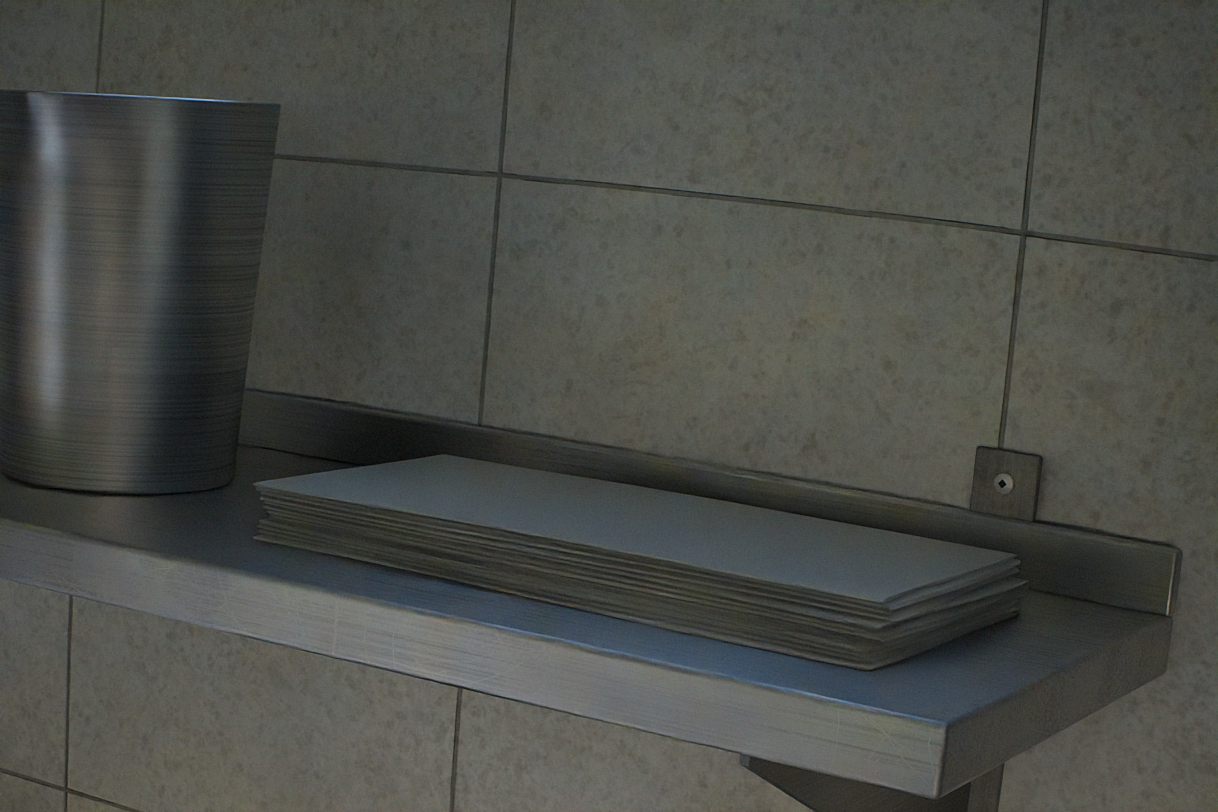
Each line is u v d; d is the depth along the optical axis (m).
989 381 1.056
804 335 1.102
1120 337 1.019
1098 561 1.014
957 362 1.063
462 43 1.174
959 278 1.055
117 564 0.964
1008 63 1.024
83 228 1.037
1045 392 1.043
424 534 0.952
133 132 1.024
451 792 1.255
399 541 0.966
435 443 1.189
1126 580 1.008
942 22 1.037
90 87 1.311
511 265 1.181
